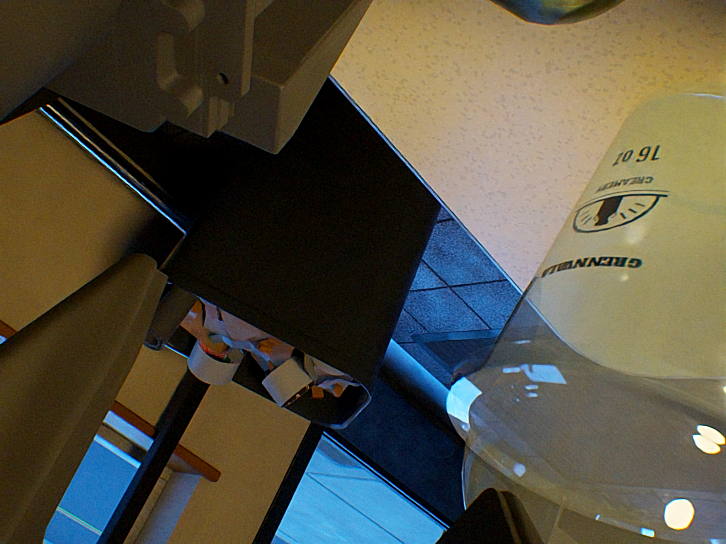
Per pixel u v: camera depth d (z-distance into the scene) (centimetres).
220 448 199.2
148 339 129.9
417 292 210.2
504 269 41.9
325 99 151.9
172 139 197.6
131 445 198.0
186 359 195.7
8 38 13.4
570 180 34.6
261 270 135.0
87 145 159.3
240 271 133.9
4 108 14.4
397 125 36.2
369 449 249.6
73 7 14.6
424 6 30.2
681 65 27.8
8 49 13.5
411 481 259.3
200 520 193.8
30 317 173.0
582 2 20.6
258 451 206.0
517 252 40.2
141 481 174.4
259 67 19.3
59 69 15.6
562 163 34.0
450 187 38.2
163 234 194.9
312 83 20.7
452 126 34.8
